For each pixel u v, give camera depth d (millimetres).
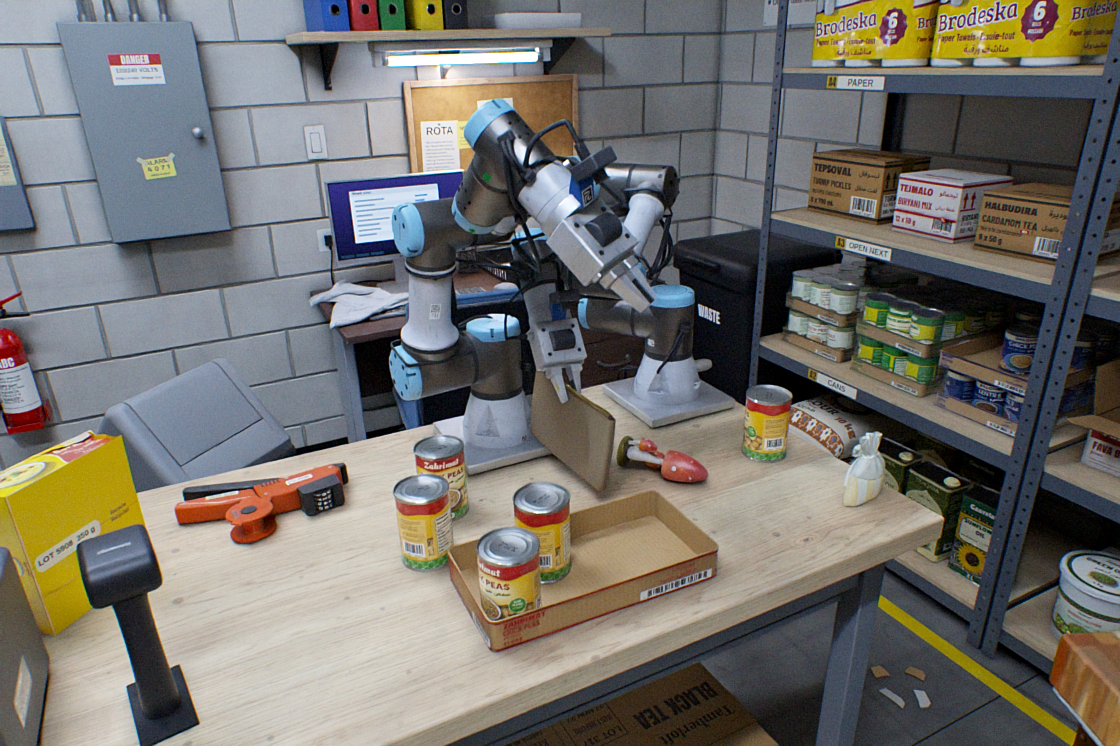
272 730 791
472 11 2819
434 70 2829
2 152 2307
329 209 2648
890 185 2256
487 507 1174
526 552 882
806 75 2236
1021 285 1787
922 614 2231
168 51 2326
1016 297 2384
